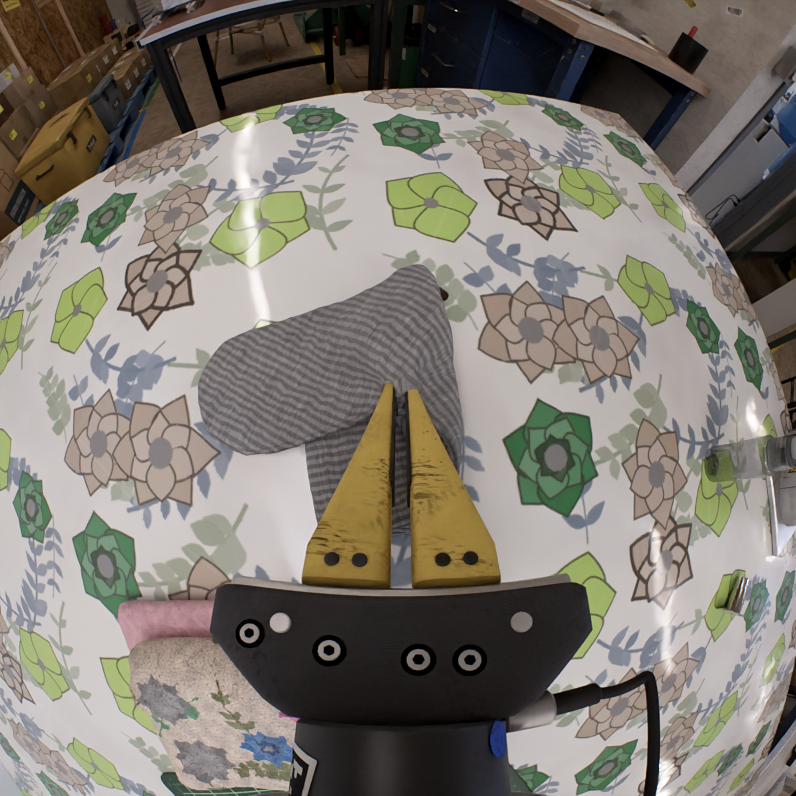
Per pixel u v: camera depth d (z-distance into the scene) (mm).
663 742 141
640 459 218
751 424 237
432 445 132
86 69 820
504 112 321
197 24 470
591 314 247
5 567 147
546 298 246
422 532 98
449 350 182
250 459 201
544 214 272
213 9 462
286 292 232
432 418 175
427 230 255
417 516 104
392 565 191
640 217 291
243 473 199
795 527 198
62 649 139
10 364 199
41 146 745
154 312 222
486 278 246
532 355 233
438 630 68
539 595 74
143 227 244
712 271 287
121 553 175
